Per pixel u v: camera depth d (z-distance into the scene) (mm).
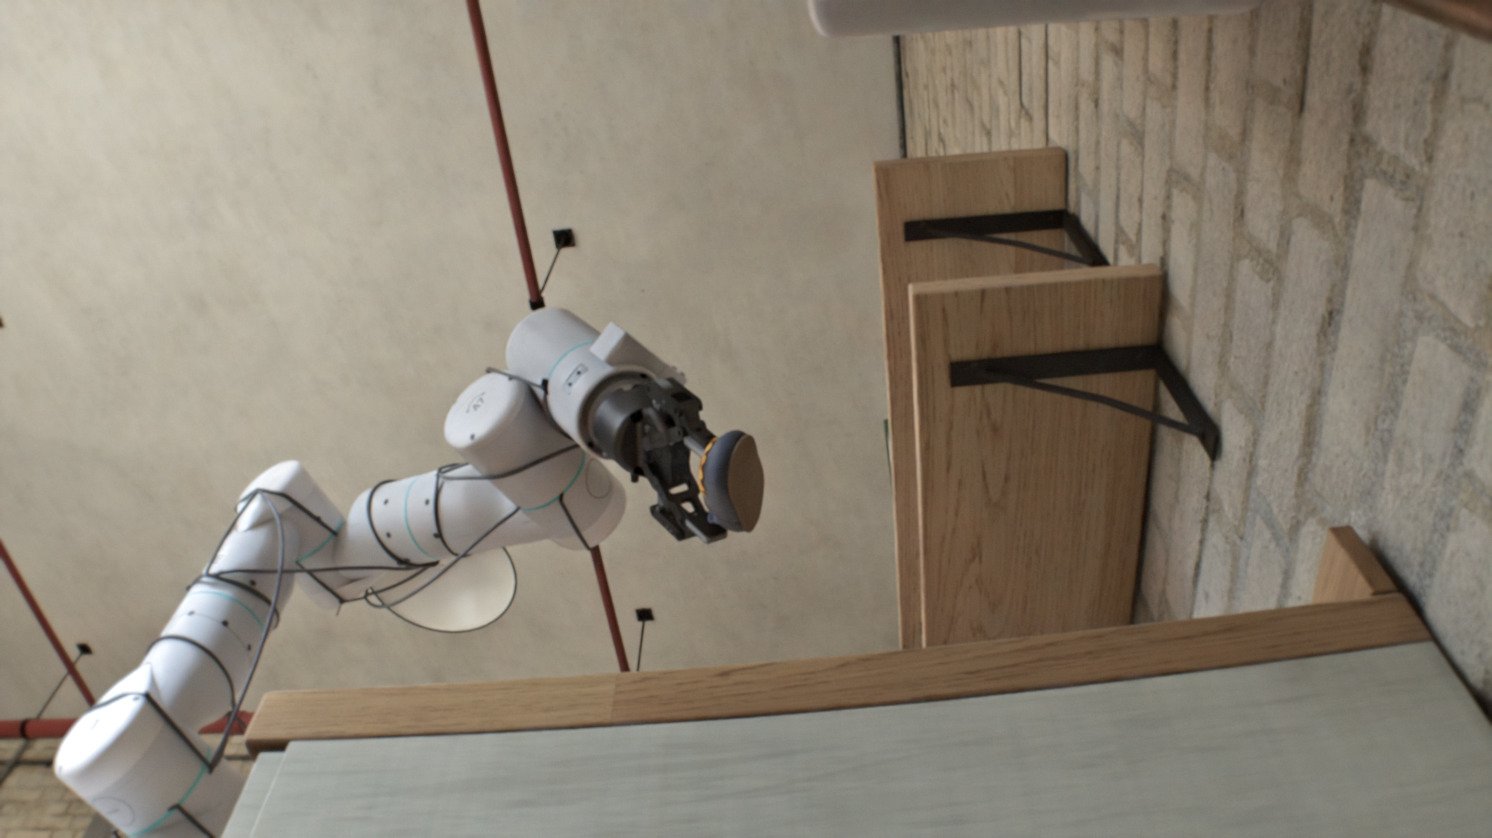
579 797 493
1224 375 803
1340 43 552
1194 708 494
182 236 3171
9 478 3654
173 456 3603
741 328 3360
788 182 3111
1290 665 507
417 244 3202
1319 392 641
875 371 3440
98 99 2933
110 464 3621
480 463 1100
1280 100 643
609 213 3158
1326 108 581
